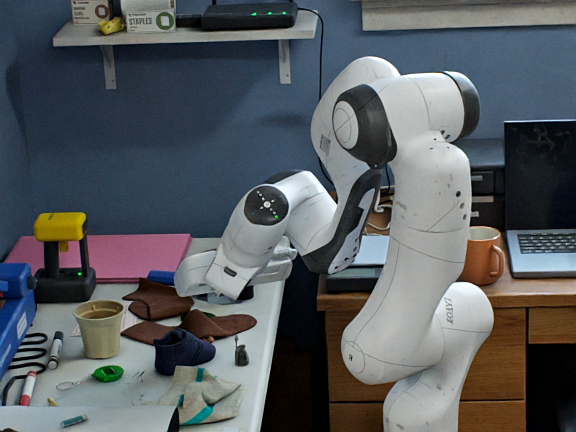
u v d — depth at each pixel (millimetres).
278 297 3088
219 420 2590
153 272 3120
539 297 3005
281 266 2665
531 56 3536
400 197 2187
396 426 2320
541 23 3496
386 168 3605
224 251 2568
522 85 3560
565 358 3778
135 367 2800
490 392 3094
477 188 3307
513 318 3039
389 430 2336
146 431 2439
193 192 3697
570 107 3570
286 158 3654
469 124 2232
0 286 2858
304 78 3587
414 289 2214
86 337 2828
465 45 3538
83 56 3603
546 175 3268
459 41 3535
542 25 3511
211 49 3578
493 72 3554
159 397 2666
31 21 3583
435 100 2194
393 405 2329
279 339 3799
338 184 2401
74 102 3641
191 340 2770
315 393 3852
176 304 3042
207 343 2814
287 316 3788
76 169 3696
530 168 3270
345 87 2282
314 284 3755
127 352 2863
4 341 2775
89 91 3630
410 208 2175
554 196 3270
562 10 3483
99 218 3734
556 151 3263
